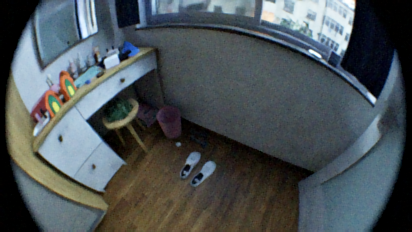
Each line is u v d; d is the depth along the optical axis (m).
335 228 0.202
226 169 0.960
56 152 0.291
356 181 0.239
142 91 1.194
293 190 0.787
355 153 0.312
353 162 0.309
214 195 0.810
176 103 1.126
